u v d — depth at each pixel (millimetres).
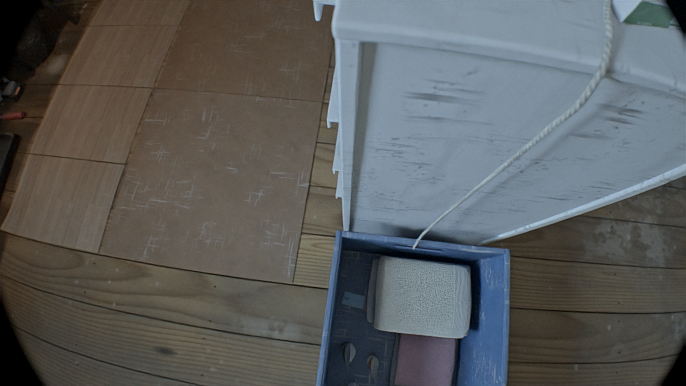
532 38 174
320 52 1143
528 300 898
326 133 1049
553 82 206
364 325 868
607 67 168
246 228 946
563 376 832
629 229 967
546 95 221
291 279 904
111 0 1233
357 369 833
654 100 201
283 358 843
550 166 335
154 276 900
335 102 435
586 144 278
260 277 904
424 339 820
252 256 922
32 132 1038
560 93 216
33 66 1111
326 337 612
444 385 787
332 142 1040
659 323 872
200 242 931
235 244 931
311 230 951
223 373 827
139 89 1089
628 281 915
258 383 822
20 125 1048
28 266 892
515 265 929
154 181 985
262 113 1064
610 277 919
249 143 1030
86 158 1006
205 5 1213
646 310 887
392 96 248
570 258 937
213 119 1054
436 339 820
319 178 1001
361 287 898
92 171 992
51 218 940
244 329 864
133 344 840
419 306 719
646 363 835
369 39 182
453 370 835
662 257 938
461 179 405
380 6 178
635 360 841
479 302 759
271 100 1079
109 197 966
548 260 935
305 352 849
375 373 722
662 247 949
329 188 992
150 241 928
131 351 834
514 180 387
